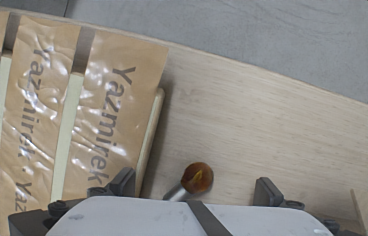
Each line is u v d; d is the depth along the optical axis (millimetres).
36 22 185
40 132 199
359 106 230
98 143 200
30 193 208
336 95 230
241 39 1048
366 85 1070
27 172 204
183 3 1028
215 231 77
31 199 208
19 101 195
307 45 1048
